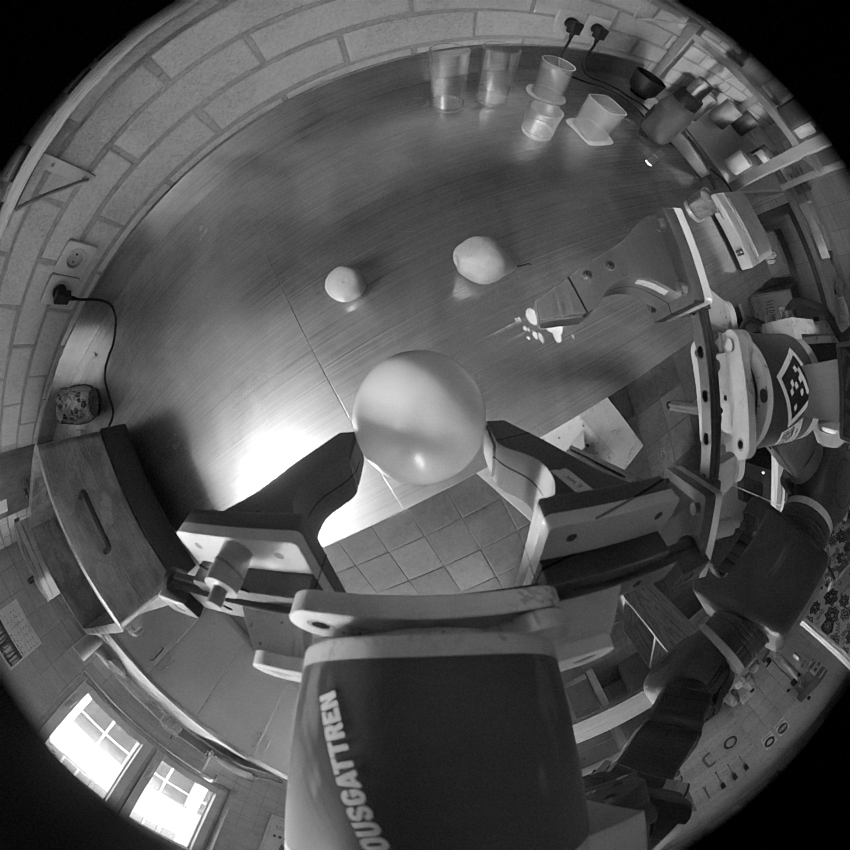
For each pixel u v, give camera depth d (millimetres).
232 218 344
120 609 216
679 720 88
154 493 422
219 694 966
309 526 70
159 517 393
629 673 1386
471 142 320
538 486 102
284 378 384
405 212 345
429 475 108
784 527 137
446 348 374
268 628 57
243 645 1417
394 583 1424
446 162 329
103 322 370
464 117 309
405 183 337
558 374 375
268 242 353
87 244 192
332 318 371
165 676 741
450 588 1423
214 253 354
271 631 56
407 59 220
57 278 171
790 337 57
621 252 88
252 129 254
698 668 139
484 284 360
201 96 129
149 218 275
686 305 79
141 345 378
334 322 371
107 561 238
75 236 155
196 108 146
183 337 376
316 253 356
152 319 371
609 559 62
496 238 349
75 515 210
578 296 99
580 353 369
